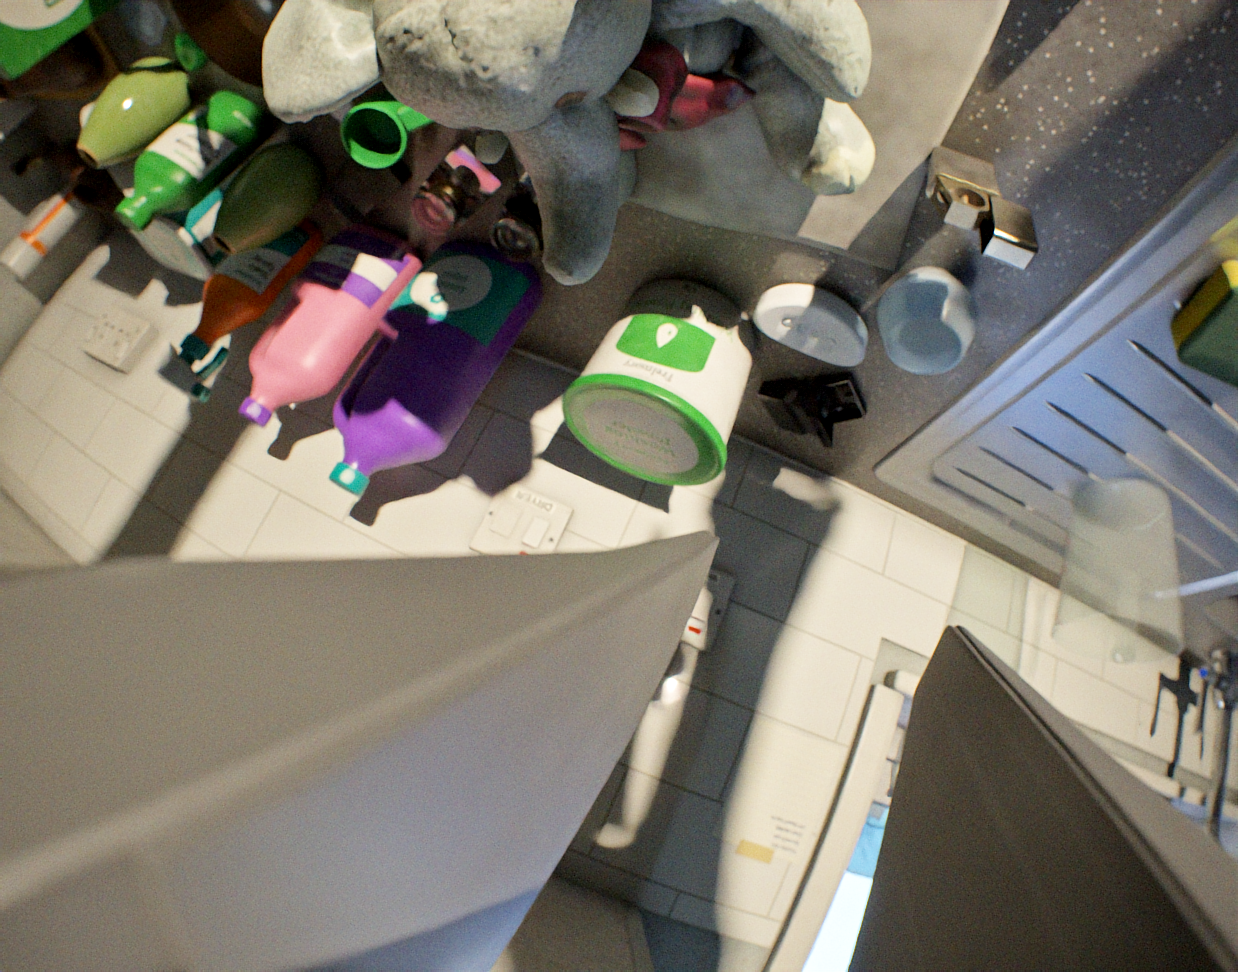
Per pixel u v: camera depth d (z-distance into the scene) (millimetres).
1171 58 110
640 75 141
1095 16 117
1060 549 475
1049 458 378
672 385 357
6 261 472
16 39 173
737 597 527
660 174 312
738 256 355
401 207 435
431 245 477
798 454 564
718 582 518
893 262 296
